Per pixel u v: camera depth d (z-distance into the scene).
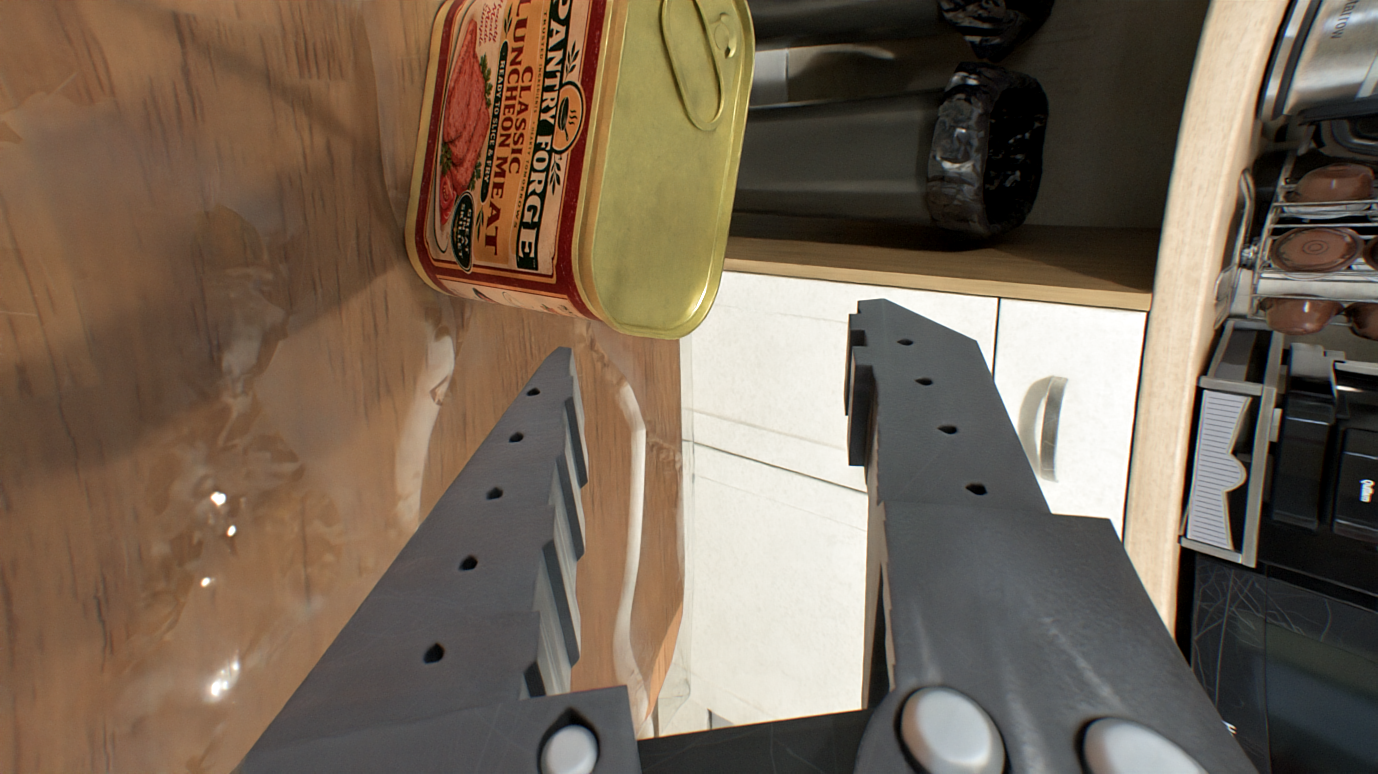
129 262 0.176
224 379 0.194
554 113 0.189
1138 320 0.800
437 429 0.247
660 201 0.197
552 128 0.189
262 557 0.207
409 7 0.221
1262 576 0.879
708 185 0.214
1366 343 1.190
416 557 0.076
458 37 0.217
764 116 1.213
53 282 0.167
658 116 0.192
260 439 0.203
